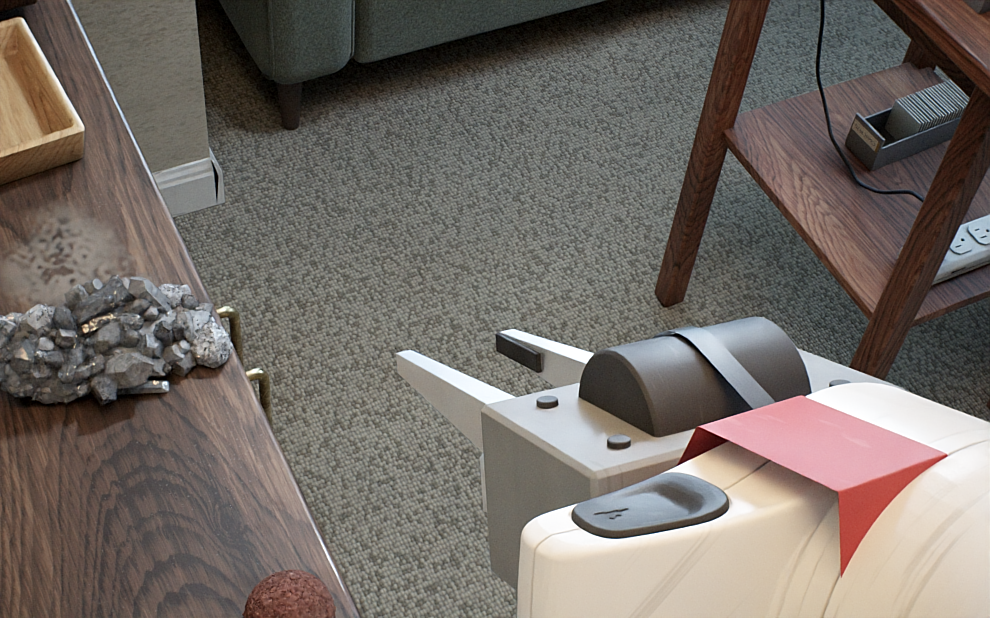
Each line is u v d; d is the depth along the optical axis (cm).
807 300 214.6
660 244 219.5
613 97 240.4
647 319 209.6
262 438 95.6
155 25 188.5
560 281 212.9
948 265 168.2
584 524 29.1
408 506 185.8
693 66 247.3
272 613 83.8
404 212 219.3
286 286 207.9
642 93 241.6
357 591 177.3
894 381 206.0
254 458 94.6
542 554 28.4
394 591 177.7
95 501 91.5
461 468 190.2
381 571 179.4
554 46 247.6
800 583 28.5
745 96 243.4
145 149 203.9
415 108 234.5
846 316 213.2
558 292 211.5
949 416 30.6
